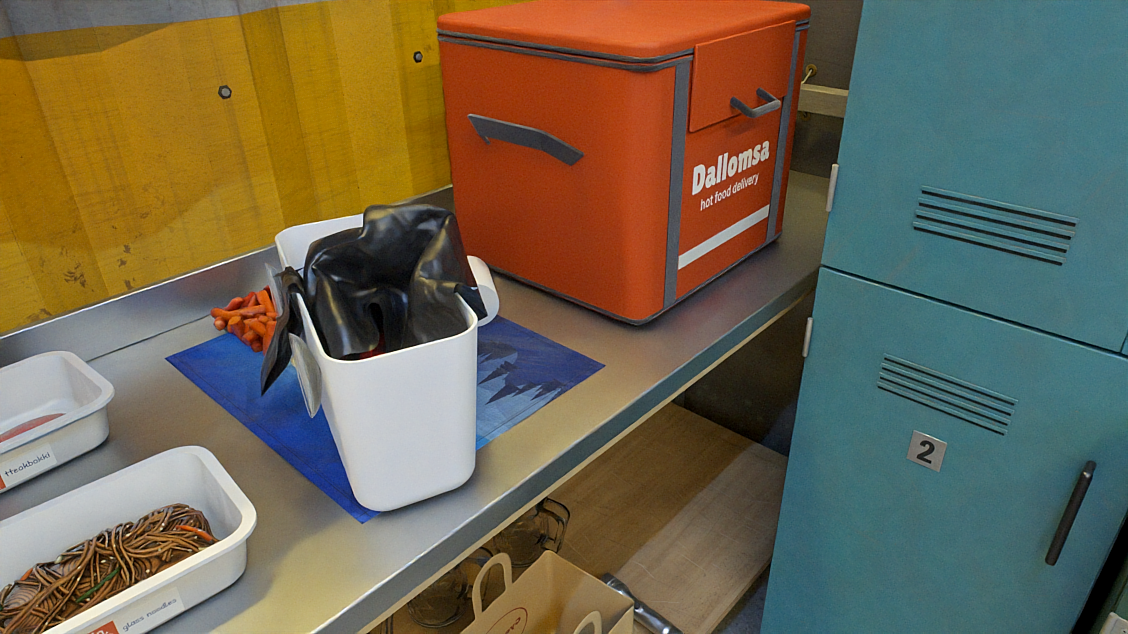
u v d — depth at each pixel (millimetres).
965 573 945
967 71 731
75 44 769
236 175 902
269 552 577
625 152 772
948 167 777
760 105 911
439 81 1081
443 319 597
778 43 881
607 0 1008
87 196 821
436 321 602
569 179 839
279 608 531
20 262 762
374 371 531
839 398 974
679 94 767
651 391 766
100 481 574
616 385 769
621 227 815
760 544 1405
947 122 761
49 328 782
